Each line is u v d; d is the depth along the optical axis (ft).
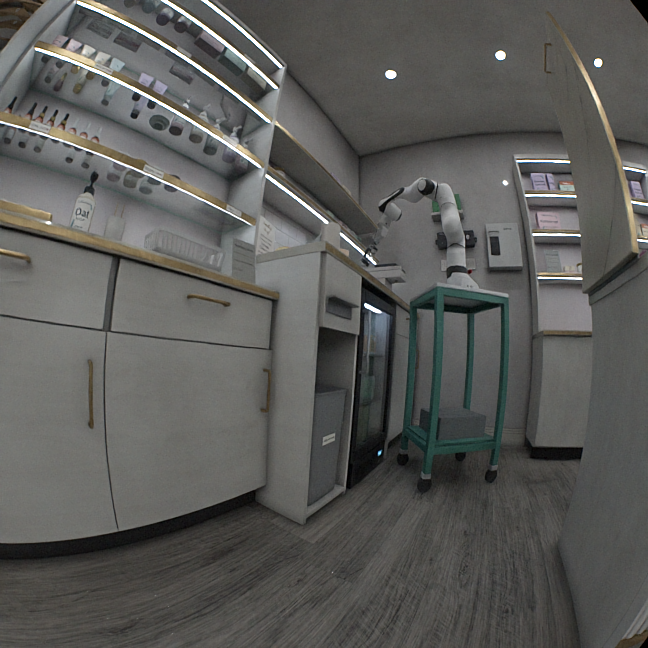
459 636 0.971
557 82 1.427
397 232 7.480
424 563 1.927
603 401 1.335
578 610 0.569
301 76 5.264
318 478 3.052
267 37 4.043
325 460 3.168
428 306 4.815
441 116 5.847
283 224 5.189
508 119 4.982
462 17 2.703
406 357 5.952
